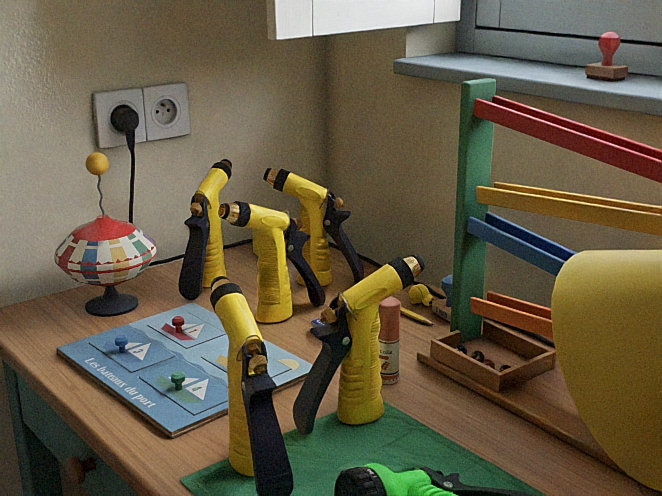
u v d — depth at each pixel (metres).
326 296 1.205
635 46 1.144
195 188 1.380
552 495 0.773
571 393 0.402
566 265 0.442
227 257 1.355
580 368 0.402
